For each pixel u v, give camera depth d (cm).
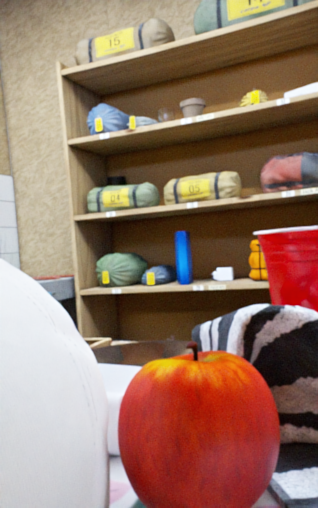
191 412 17.7
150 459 17.8
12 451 13.1
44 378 15.1
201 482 17.4
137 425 18.4
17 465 13.1
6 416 13.3
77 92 244.0
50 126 278.3
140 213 218.5
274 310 25.3
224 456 17.5
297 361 26.0
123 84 249.4
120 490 22.4
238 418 18.1
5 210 281.4
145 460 18.0
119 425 19.5
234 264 237.3
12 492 12.8
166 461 17.6
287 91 225.6
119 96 259.6
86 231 241.3
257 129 230.1
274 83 227.8
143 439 18.0
